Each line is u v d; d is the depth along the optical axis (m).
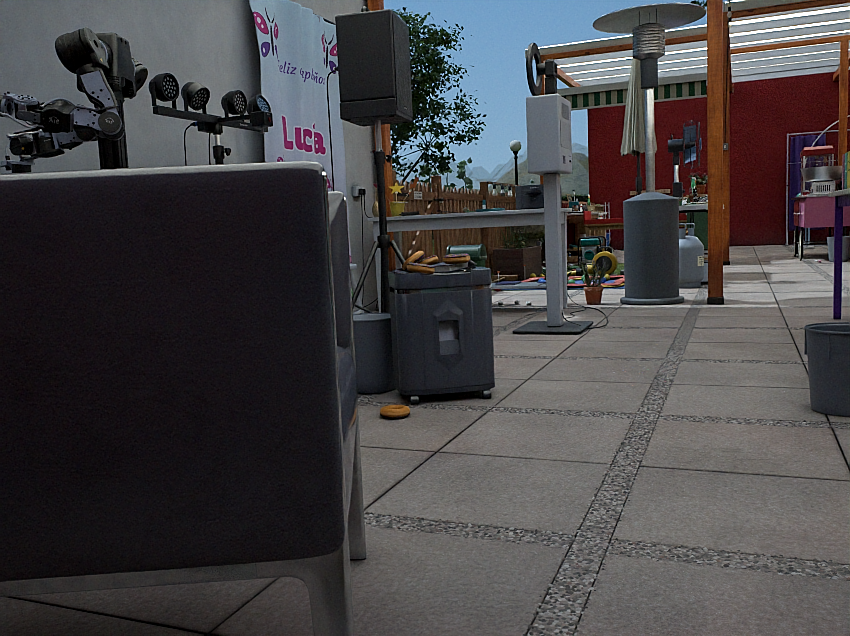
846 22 10.674
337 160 5.649
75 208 0.791
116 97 2.271
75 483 0.819
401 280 2.843
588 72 13.422
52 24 3.385
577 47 11.196
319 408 0.832
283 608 1.364
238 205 0.801
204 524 0.834
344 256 1.457
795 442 2.198
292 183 0.805
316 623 0.872
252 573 0.861
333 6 5.735
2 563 0.825
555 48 11.314
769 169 14.829
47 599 1.443
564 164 4.522
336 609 0.870
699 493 1.832
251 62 4.770
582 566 1.478
